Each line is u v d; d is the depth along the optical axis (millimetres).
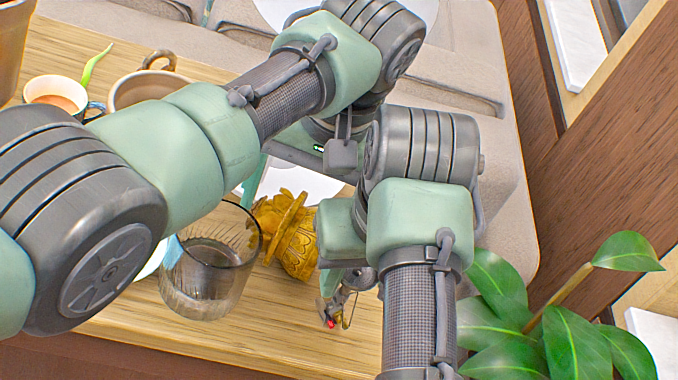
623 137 1543
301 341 800
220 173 468
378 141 537
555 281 1651
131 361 817
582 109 1740
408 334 478
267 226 794
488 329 1101
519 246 1385
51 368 849
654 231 1374
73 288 386
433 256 492
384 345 490
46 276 363
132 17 1145
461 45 1751
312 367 787
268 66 538
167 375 836
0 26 757
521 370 984
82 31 986
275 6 729
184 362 815
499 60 1760
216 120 474
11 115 389
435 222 499
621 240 1019
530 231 1423
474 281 1133
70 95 864
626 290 1416
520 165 1543
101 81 941
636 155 1485
